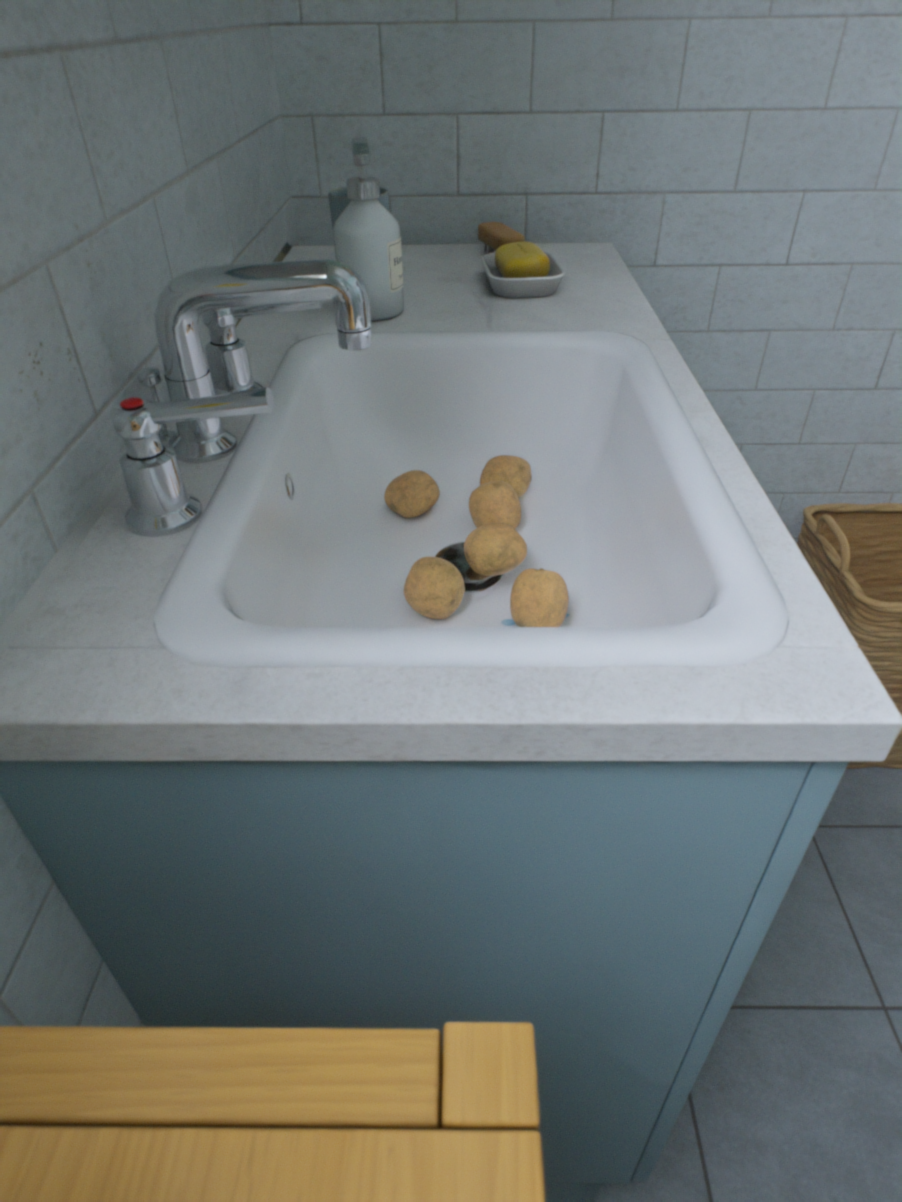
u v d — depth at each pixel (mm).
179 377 536
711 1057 1017
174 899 473
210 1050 298
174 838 432
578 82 1009
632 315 821
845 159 1061
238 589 478
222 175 786
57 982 466
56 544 466
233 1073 291
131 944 509
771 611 411
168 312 510
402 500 698
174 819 421
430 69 1002
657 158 1063
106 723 364
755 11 961
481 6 961
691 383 674
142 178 592
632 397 674
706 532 481
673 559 528
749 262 1147
